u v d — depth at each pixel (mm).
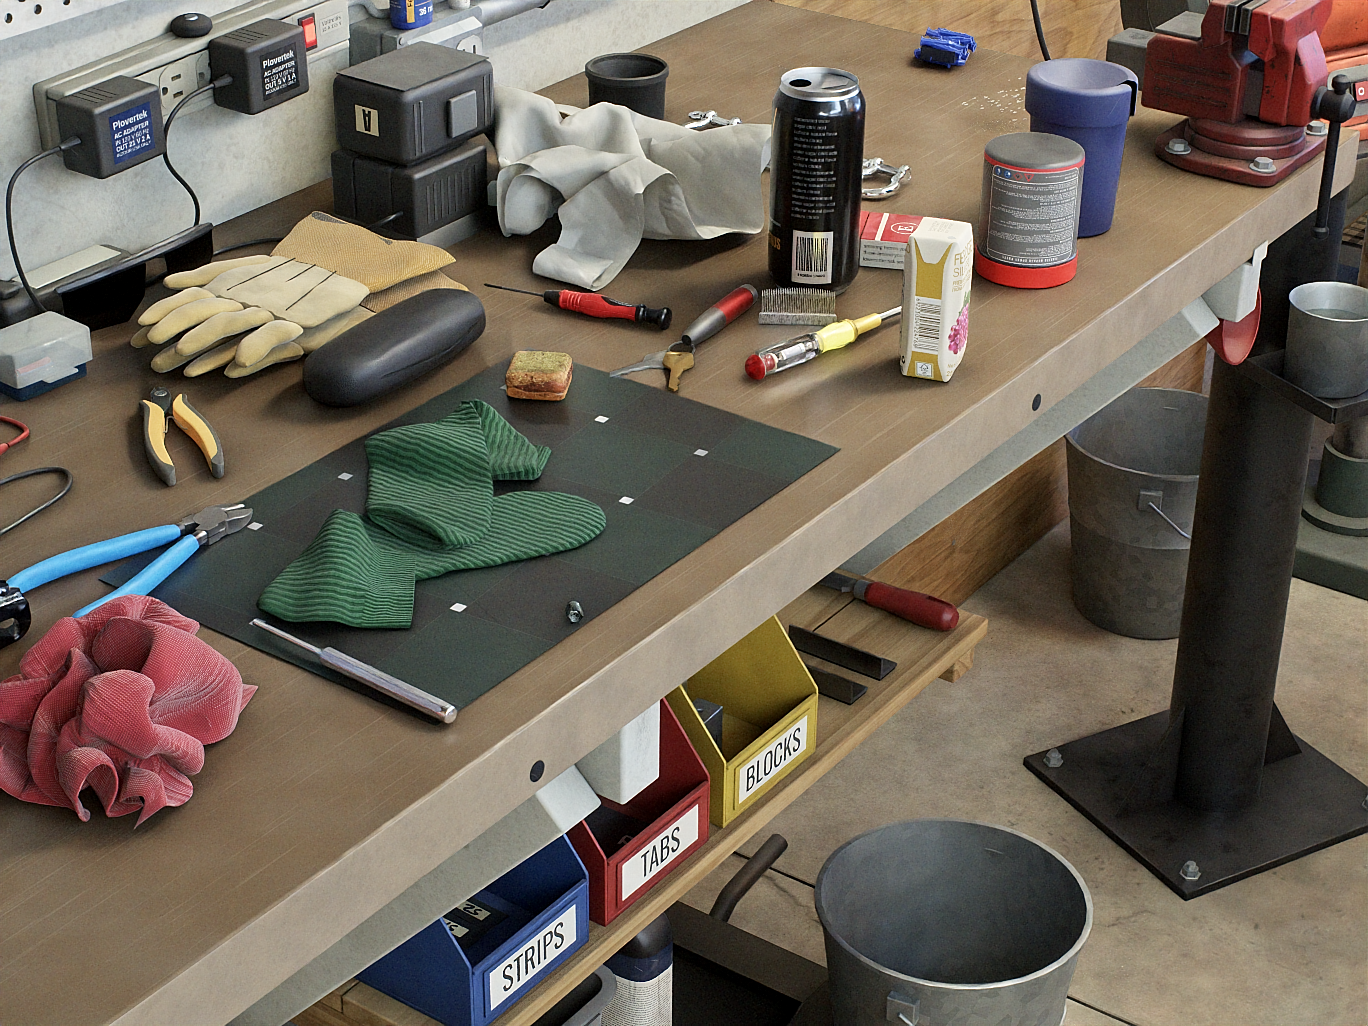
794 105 1713
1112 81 1868
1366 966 2606
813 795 2868
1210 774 2805
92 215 1788
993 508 3231
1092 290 1801
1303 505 3382
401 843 1225
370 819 1214
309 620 1364
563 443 1572
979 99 2170
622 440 1577
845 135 1719
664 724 1975
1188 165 2013
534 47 2161
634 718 1380
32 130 1718
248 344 1620
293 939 1174
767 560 1455
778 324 1741
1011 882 2388
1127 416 3255
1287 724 3012
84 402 1618
